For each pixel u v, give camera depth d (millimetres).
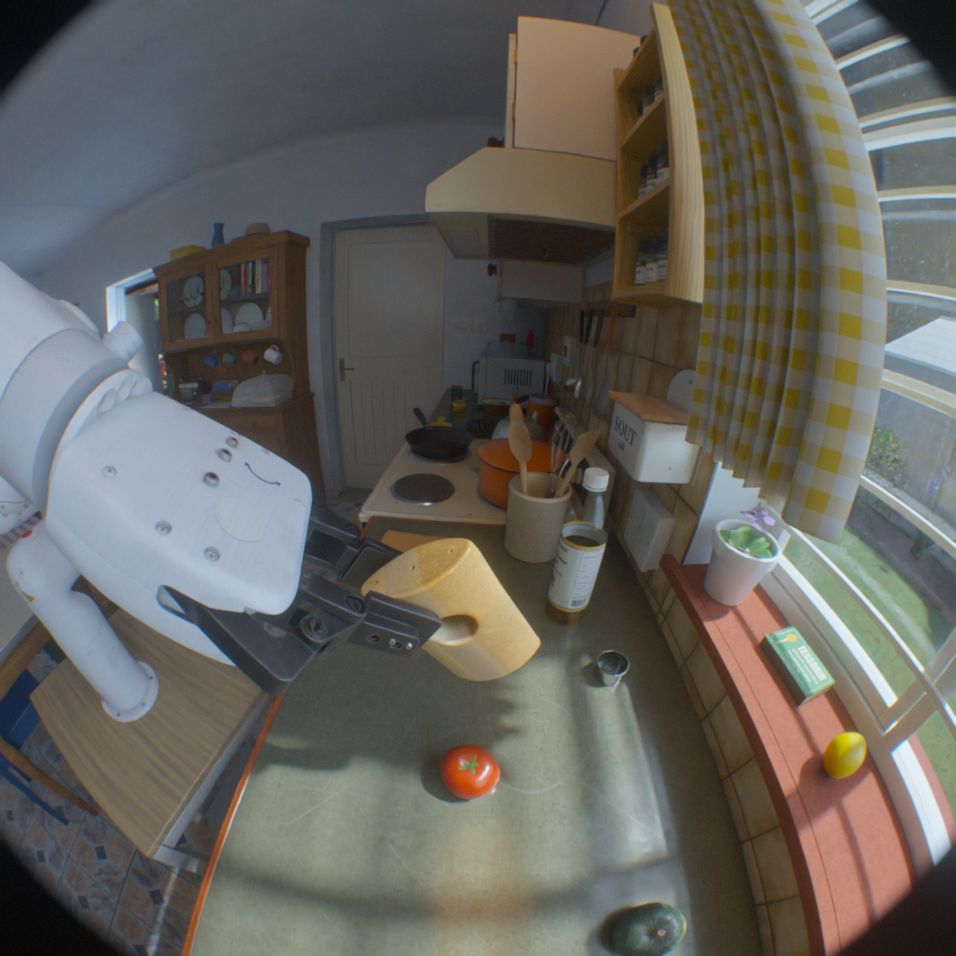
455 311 2096
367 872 187
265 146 1502
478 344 2177
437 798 284
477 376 2262
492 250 959
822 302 164
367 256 2125
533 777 312
